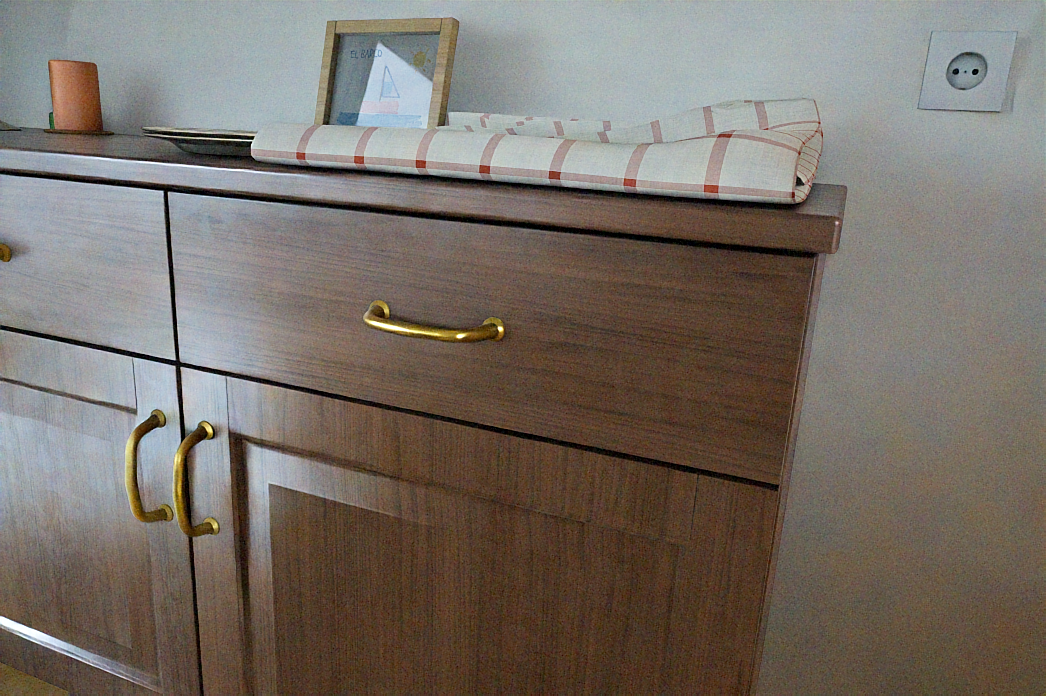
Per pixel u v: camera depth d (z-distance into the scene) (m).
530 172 0.600
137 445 0.853
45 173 0.784
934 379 0.936
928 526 0.979
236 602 0.839
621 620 0.660
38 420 0.899
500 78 1.057
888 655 1.037
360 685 0.798
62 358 0.855
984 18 0.834
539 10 1.015
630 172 0.570
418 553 0.728
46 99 1.390
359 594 0.769
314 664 0.817
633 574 0.647
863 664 1.053
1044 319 0.878
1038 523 0.929
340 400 0.720
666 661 0.659
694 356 0.581
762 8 0.914
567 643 0.687
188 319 0.769
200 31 1.228
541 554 0.676
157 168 0.724
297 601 0.804
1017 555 0.947
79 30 1.323
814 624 1.067
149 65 1.282
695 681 0.645
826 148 0.923
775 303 0.549
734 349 0.568
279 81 1.193
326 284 0.695
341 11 1.125
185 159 0.737
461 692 0.748
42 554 0.956
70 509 0.914
